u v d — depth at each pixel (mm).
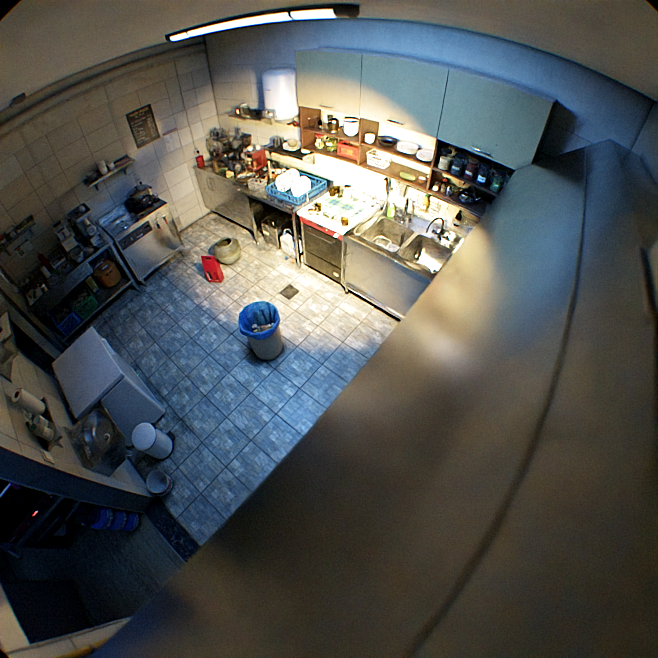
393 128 2392
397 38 1720
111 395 2006
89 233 2701
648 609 134
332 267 3408
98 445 1781
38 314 2475
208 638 347
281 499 589
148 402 2407
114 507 1765
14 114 1554
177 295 3568
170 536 2053
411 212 2935
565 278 593
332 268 3421
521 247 840
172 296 3560
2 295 1989
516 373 494
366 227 2927
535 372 465
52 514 1651
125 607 1620
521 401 441
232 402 2794
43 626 1034
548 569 224
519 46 1273
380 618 284
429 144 2300
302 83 2222
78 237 2946
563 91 1310
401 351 800
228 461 2474
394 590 310
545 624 178
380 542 388
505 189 1451
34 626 967
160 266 3890
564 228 759
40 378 1799
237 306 3454
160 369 2977
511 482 345
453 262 1068
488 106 1528
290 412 2750
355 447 602
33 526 1421
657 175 796
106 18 223
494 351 577
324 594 353
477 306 746
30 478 1048
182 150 3538
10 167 1821
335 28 1895
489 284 793
